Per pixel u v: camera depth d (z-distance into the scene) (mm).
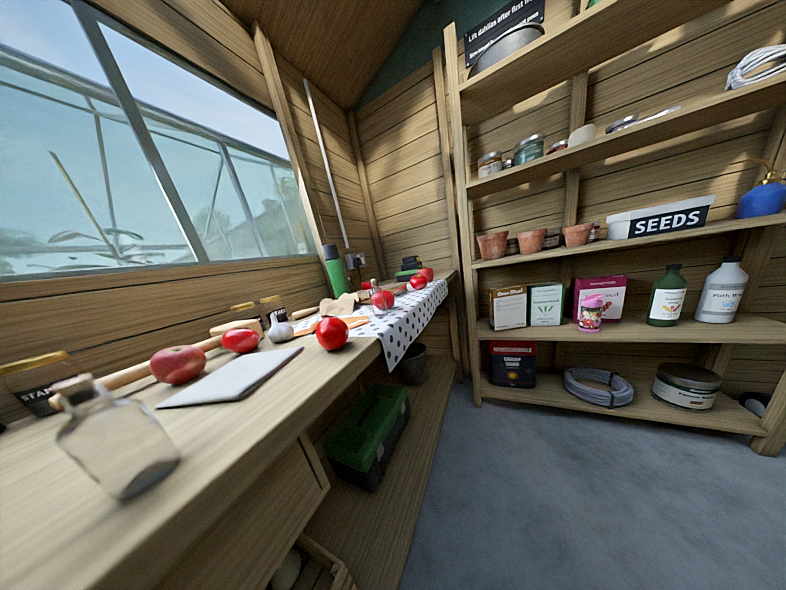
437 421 936
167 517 131
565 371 1123
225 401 259
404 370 1193
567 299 1071
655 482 733
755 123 691
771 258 778
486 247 974
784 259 763
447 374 1272
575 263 1035
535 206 1023
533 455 903
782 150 658
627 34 652
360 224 1319
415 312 541
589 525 662
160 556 127
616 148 729
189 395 280
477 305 1248
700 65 697
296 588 512
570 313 1123
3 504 168
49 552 125
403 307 558
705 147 750
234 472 164
